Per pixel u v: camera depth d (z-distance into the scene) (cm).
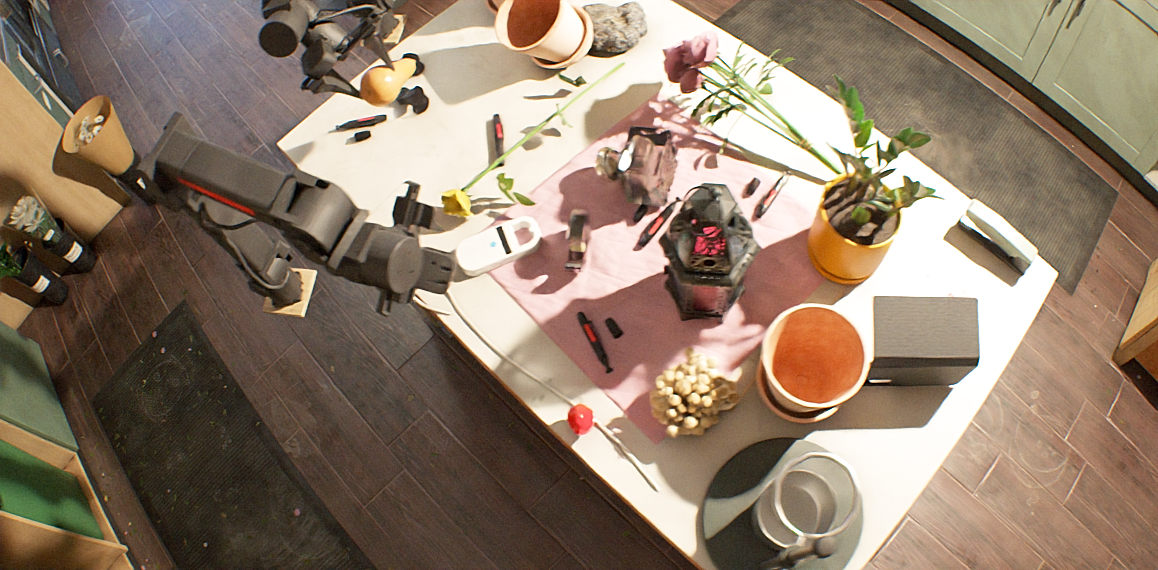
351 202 72.0
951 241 104.3
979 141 213.1
